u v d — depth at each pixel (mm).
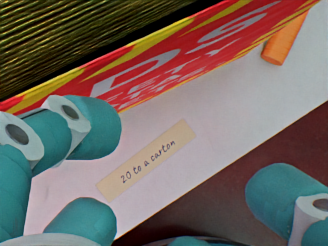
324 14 559
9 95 258
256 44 495
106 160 553
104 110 215
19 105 259
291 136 1436
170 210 1430
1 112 177
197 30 279
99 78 288
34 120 186
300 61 555
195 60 404
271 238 1415
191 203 1430
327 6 559
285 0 315
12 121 177
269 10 325
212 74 557
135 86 393
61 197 552
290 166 216
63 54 258
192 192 1433
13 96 265
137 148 553
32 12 260
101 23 259
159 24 269
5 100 249
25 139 173
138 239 1427
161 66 351
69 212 232
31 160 169
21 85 257
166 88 518
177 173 550
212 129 552
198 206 1429
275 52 542
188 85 557
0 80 258
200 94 556
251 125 551
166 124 554
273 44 543
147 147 553
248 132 551
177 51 319
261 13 322
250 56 558
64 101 207
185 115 555
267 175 214
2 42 261
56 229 227
